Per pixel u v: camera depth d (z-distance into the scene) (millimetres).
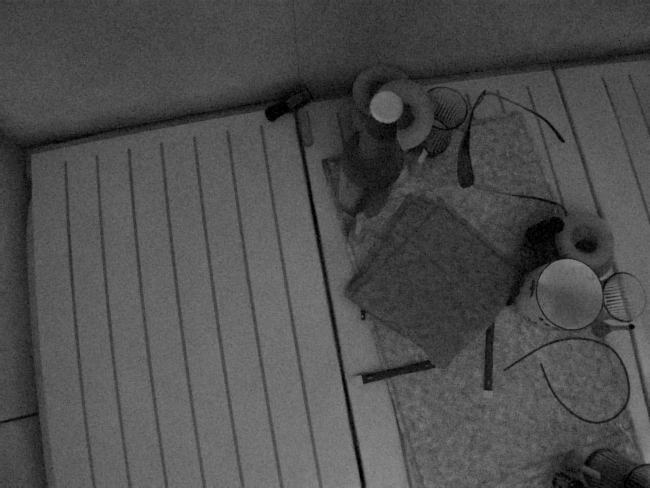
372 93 574
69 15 427
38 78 509
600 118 659
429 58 633
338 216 619
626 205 633
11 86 510
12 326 563
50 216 618
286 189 630
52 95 547
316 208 626
